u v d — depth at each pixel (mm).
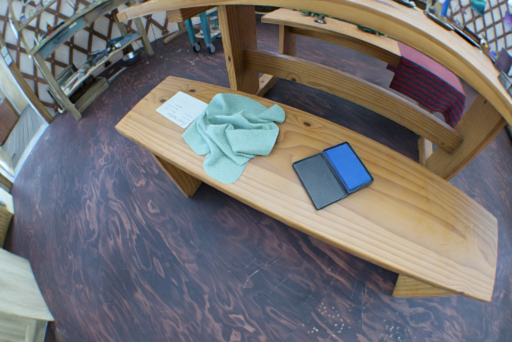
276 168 403
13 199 929
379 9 185
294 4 246
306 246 742
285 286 669
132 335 548
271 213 364
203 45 1705
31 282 527
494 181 758
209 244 766
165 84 597
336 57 1466
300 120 467
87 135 1182
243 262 725
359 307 592
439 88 663
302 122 463
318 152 417
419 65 665
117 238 781
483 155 889
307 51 1517
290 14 958
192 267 719
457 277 235
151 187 912
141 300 639
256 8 1942
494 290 377
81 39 1292
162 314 614
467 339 303
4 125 1614
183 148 444
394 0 334
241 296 658
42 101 1237
